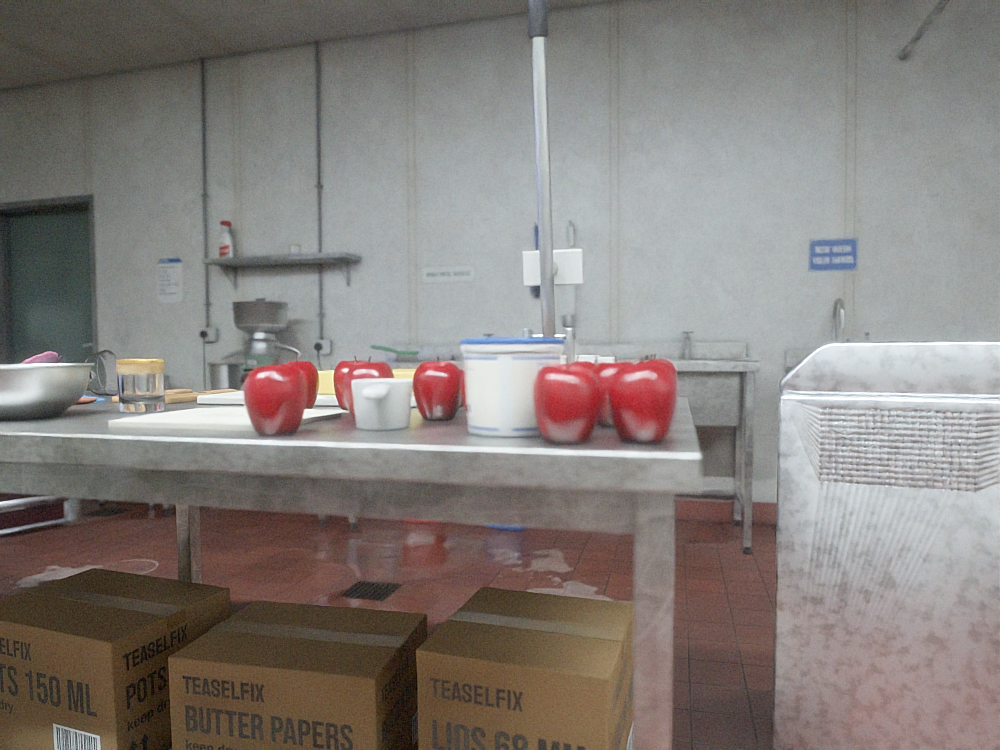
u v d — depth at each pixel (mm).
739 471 3650
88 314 4985
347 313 4279
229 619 1319
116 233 4699
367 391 751
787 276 3614
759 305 3657
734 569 2949
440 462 720
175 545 3367
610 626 1130
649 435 715
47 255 5056
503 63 3945
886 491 1126
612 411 732
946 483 1087
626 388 712
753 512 3705
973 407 1066
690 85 3689
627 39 3761
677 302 3765
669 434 806
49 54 4334
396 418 872
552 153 3900
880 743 1147
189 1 3709
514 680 996
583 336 3908
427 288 4135
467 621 1155
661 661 696
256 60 4354
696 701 1842
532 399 740
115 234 4701
